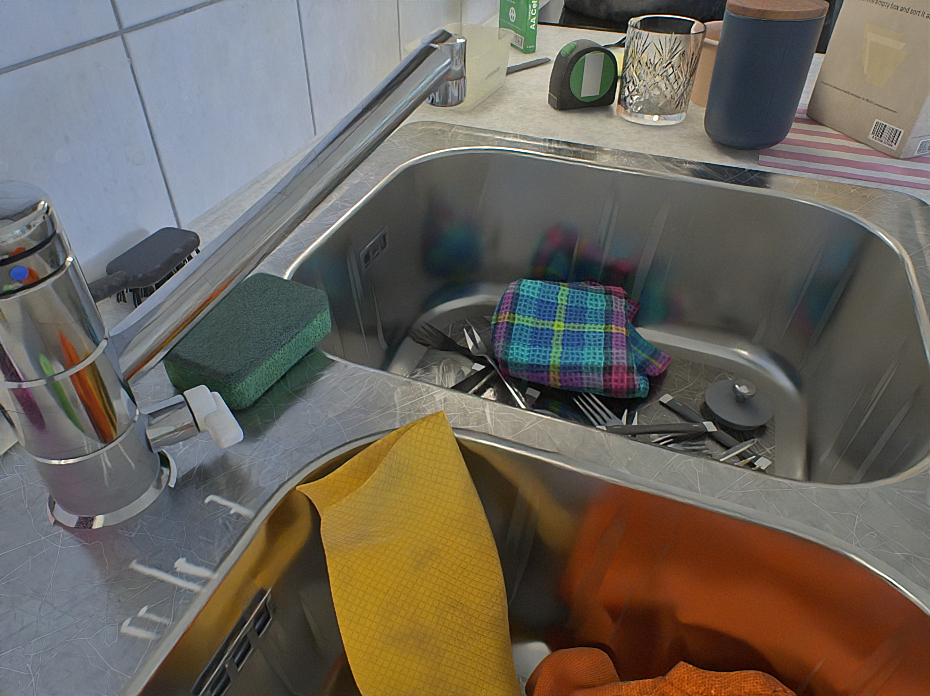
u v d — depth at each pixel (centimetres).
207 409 32.8
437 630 35.1
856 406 51.3
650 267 67.4
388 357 66.4
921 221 55.2
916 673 29.8
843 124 70.2
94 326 26.8
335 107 69.7
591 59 72.3
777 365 65.9
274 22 57.3
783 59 59.4
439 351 68.8
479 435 36.1
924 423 39.7
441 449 35.4
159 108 47.6
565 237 68.9
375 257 60.6
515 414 37.3
